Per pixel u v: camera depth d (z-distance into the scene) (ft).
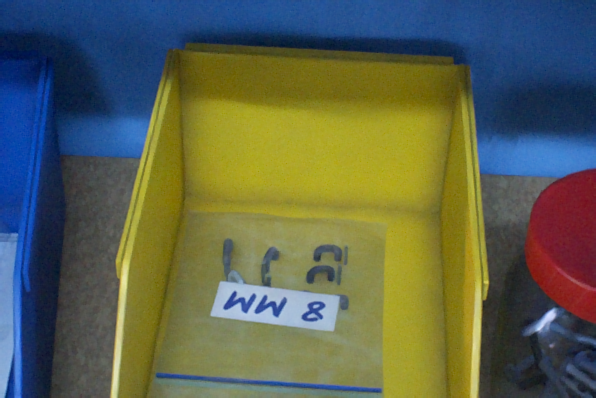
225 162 1.643
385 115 1.579
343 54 1.539
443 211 1.619
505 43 1.632
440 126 1.585
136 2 1.612
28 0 1.615
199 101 1.580
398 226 1.654
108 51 1.663
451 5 1.597
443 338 1.500
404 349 1.484
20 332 1.215
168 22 1.630
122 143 1.765
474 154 1.393
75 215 1.667
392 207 1.678
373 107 1.571
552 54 1.640
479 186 1.350
